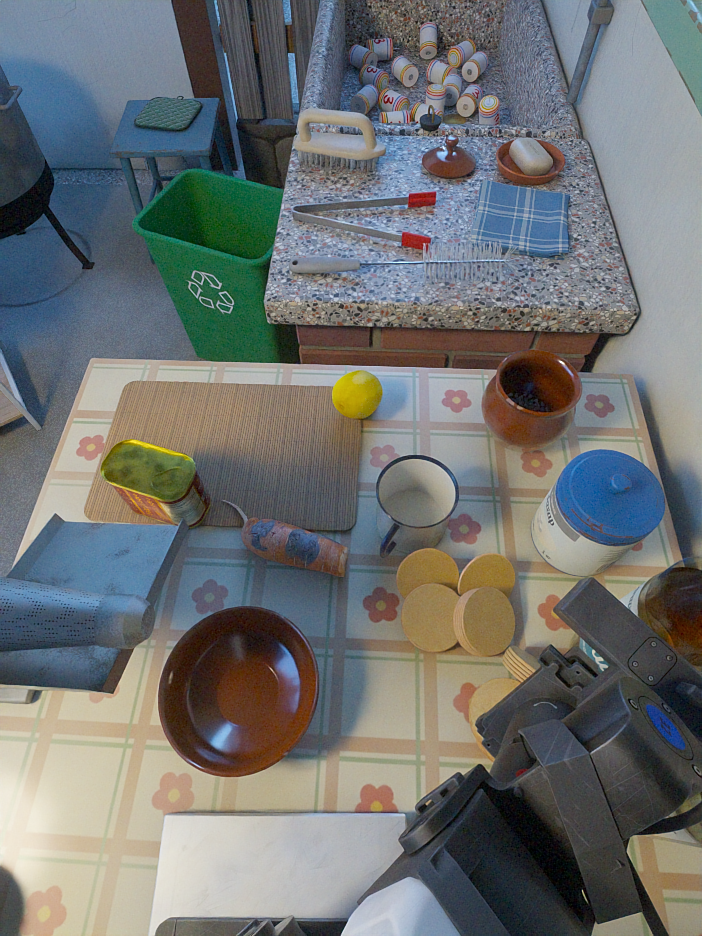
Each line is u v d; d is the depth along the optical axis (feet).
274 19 5.603
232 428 2.294
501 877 0.718
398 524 1.819
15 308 6.322
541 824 0.834
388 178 3.079
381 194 3.005
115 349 5.975
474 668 1.810
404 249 2.771
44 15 6.112
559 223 2.808
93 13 6.076
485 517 2.086
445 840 0.719
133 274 6.581
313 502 2.114
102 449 2.268
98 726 1.738
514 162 3.107
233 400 2.368
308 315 2.662
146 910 1.500
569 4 3.711
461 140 3.262
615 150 2.910
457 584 1.892
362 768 1.668
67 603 1.209
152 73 6.586
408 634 1.799
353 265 2.616
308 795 1.634
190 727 1.653
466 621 1.742
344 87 4.884
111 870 1.547
